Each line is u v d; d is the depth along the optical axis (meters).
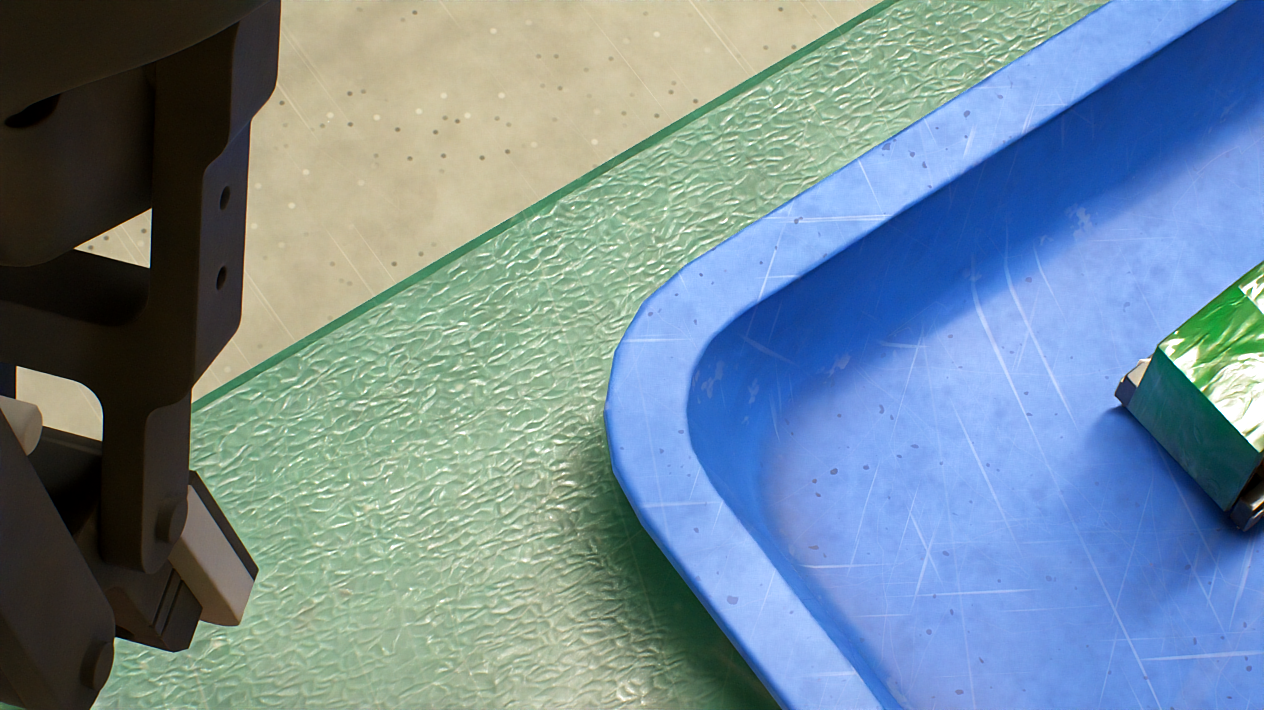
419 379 0.619
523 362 0.622
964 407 0.623
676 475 0.582
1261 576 0.613
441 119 1.510
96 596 0.341
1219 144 0.650
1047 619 0.607
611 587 0.605
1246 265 0.640
